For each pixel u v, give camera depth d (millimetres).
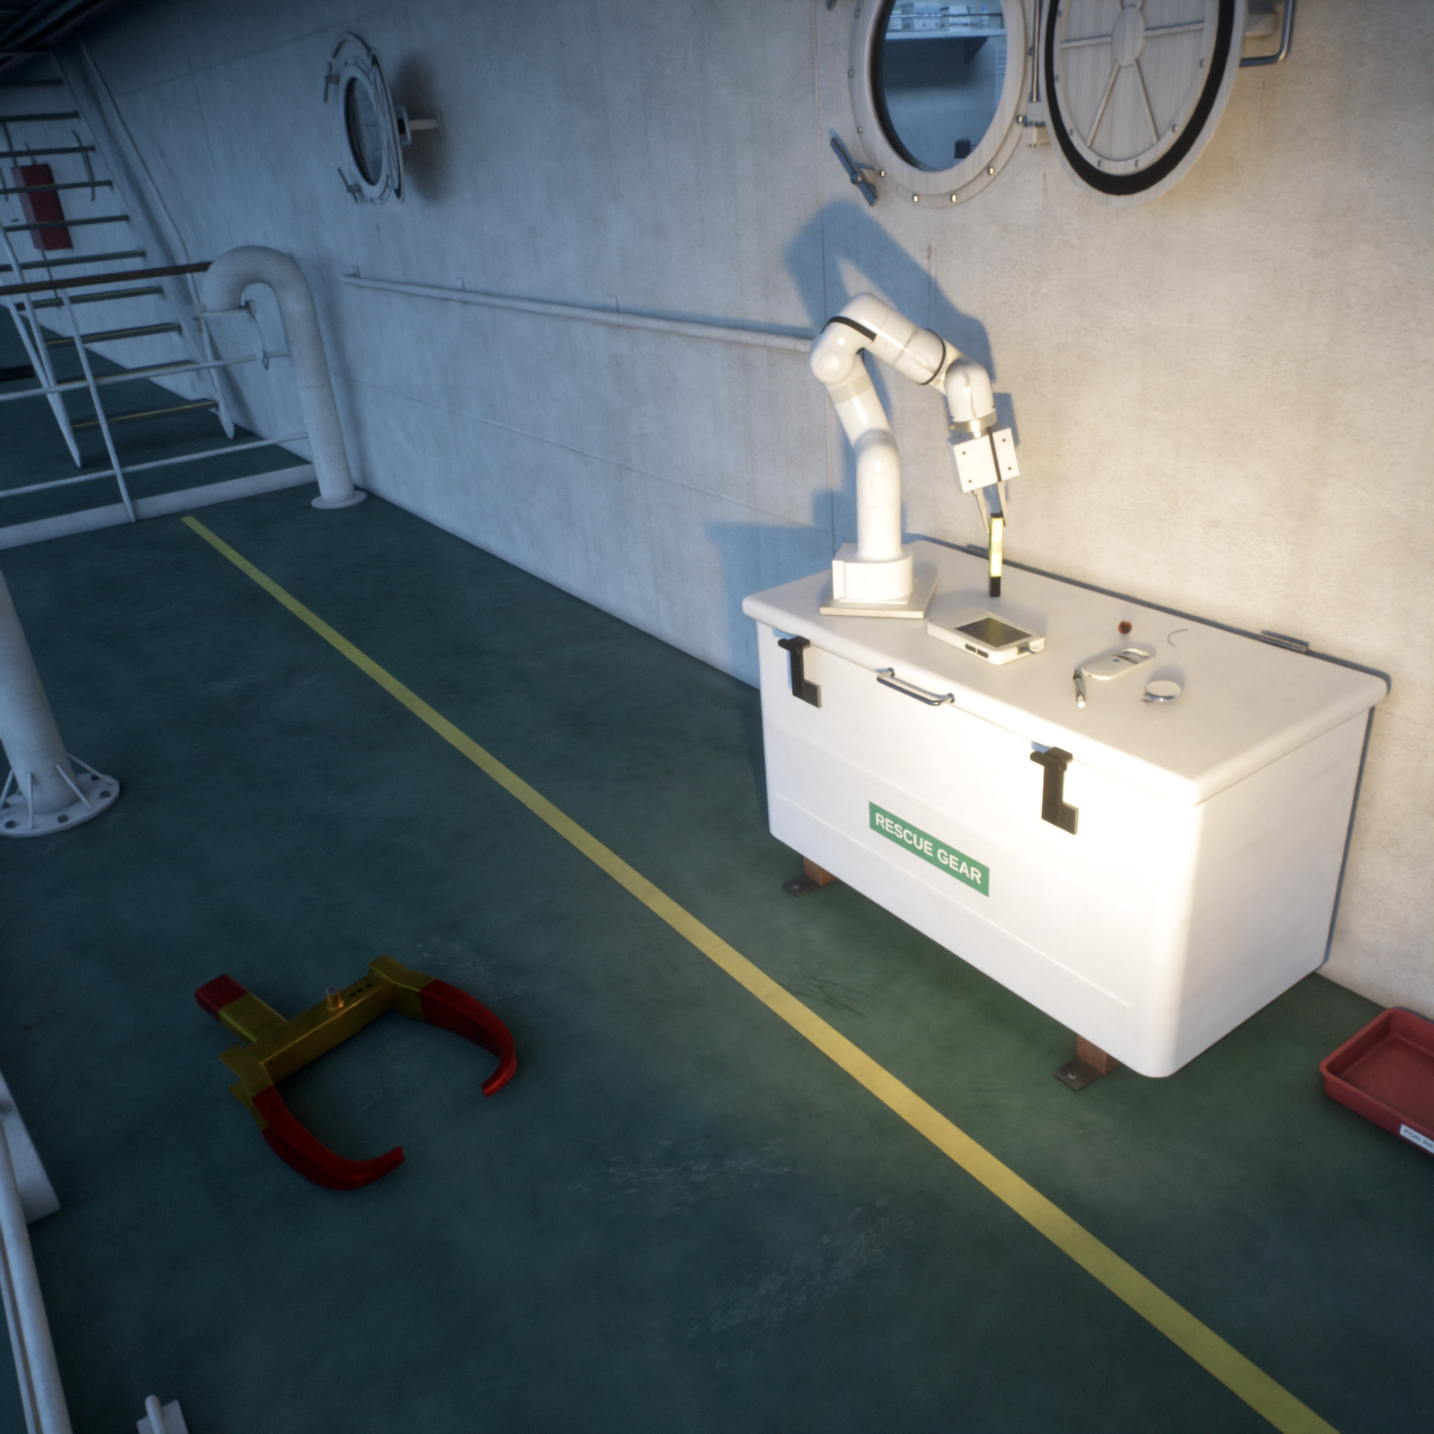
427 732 3273
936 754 2003
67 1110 2045
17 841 2893
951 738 1959
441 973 2311
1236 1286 1587
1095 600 2178
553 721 3279
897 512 2166
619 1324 1601
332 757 3178
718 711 3262
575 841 2708
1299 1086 1895
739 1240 1709
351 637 3962
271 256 4990
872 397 2198
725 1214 1751
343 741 3260
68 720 3518
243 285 4976
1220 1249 1639
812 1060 2025
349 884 2617
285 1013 2236
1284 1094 1882
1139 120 1763
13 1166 1782
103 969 2401
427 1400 1524
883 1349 1542
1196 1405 1447
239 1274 1717
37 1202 1822
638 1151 1871
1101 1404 1457
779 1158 1839
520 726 3266
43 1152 1960
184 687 3680
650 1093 1983
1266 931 1869
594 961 2311
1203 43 1610
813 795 2356
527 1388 1529
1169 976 1748
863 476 2130
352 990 2167
